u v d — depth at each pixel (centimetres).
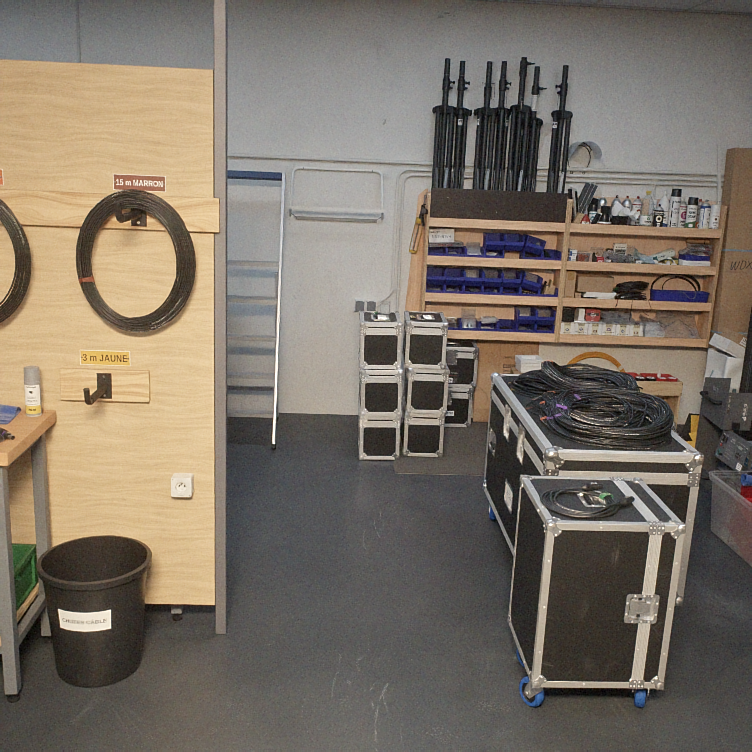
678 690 300.7
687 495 322.8
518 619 299.7
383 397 505.1
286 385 599.5
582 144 568.2
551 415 343.2
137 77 274.1
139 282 289.9
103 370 294.4
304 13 541.4
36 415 290.0
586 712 286.3
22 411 294.9
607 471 318.9
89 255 280.2
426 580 371.6
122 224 282.8
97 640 282.0
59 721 270.1
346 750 262.8
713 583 380.5
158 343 295.2
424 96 556.6
